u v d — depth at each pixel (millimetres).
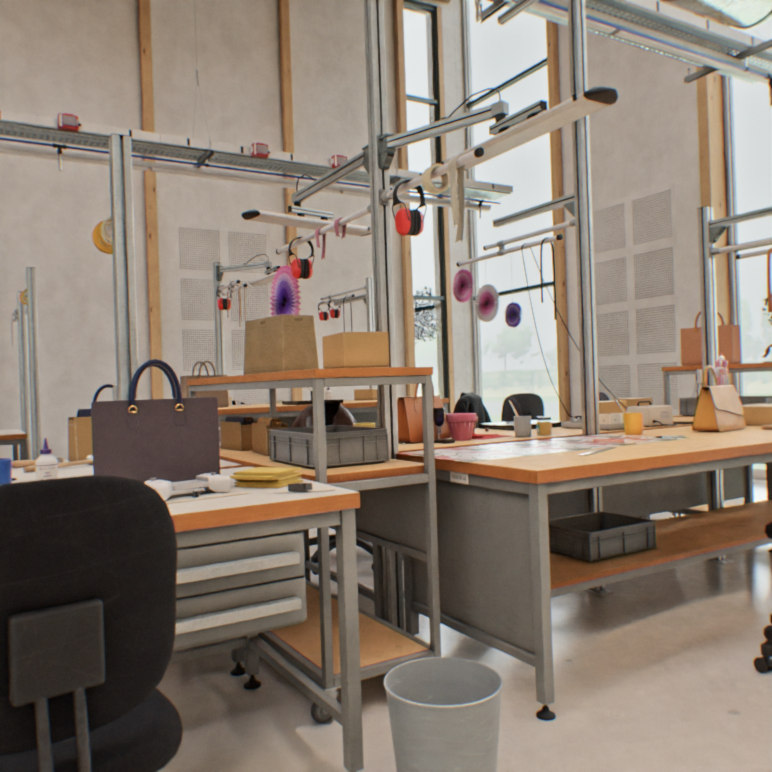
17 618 938
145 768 1081
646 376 7723
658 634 2835
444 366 10343
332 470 2320
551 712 2172
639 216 7727
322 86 9332
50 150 6140
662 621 2983
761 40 5005
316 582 3759
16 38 7504
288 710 2278
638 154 7715
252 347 3023
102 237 2470
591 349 3411
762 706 2195
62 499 966
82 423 2872
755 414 3609
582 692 2336
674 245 7362
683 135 7235
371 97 2836
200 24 8515
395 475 2335
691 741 2001
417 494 2450
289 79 8990
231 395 8626
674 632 2851
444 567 2613
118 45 8030
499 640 2350
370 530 2740
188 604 1610
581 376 3444
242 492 1893
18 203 7485
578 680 2430
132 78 8101
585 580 2637
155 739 1110
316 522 1781
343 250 9446
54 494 961
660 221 7509
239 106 8746
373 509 2715
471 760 1590
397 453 2821
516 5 3776
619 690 2341
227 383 2873
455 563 2554
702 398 3334
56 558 962
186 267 8376
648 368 7683
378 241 2821
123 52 8056
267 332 2926
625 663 2560
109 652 1037
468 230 10517
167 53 8309
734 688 2327
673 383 7420
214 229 8557
